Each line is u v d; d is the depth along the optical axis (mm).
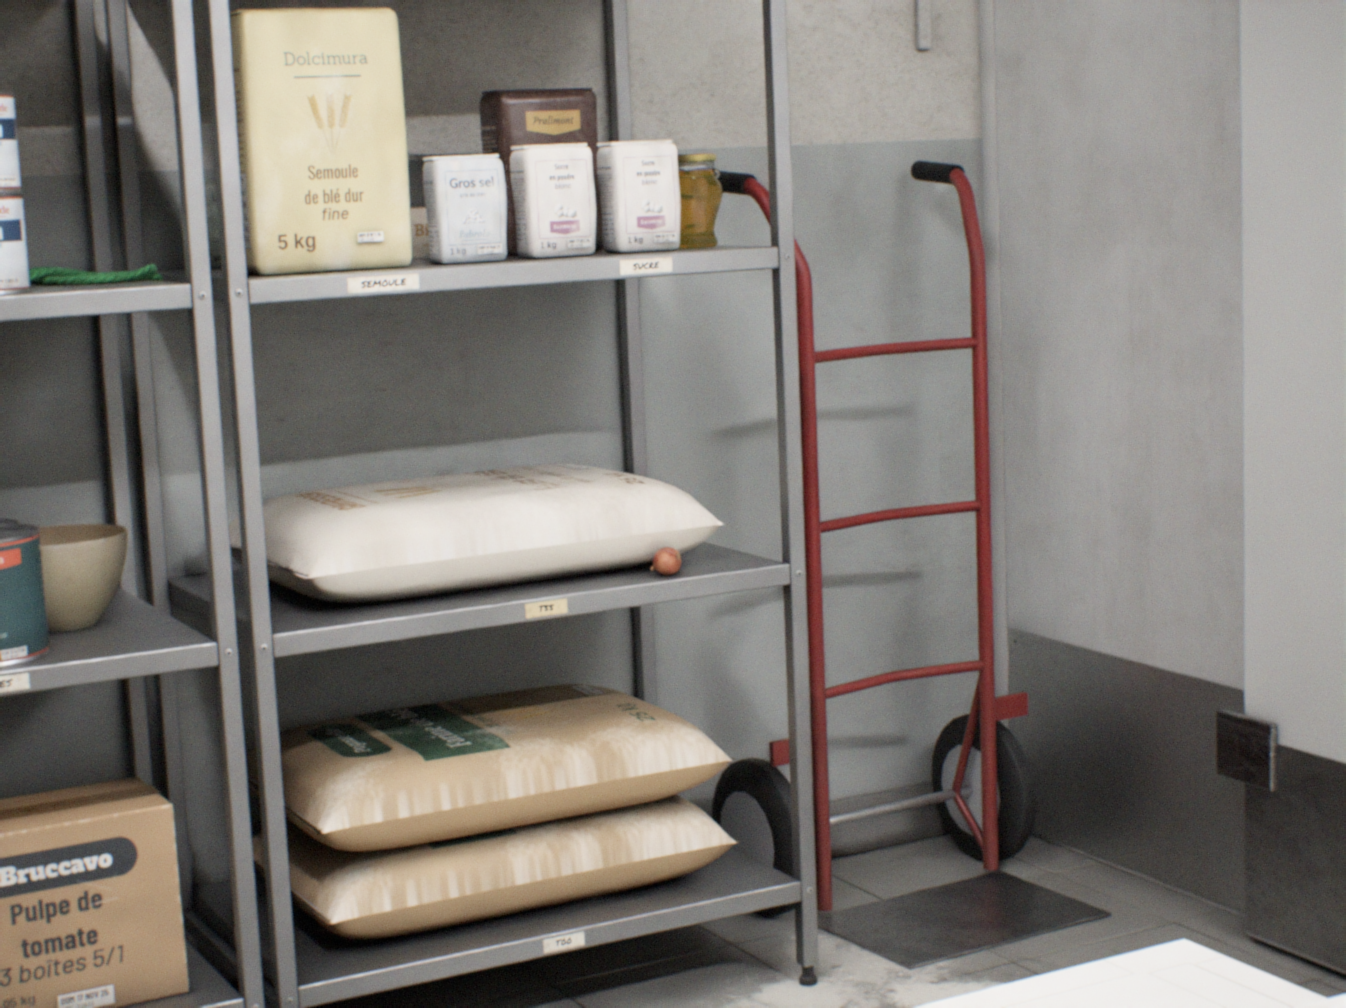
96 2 3122
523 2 3418
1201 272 3387
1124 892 3608
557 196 2982
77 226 3144
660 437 3612
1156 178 3454
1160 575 3547
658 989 3272
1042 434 3779
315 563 2893
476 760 3056
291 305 3302
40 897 2769
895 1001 3185
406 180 2889
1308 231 3079
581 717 3218
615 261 2981
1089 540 3698
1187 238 3407
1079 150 3612
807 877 3231
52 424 3159
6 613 2689
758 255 3081
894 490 3832
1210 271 3369
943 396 3858
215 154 2730
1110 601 3666
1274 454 3186
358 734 3173
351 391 3360
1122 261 3547
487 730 3164
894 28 3730
